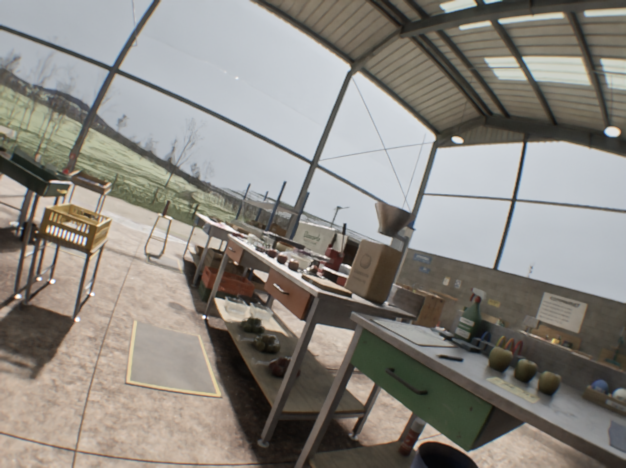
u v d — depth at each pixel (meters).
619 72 3.865
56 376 1.074
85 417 0.954
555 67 5.481
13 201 3.482
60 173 3.138
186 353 1.981
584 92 5.467
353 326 1.530
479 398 0.602
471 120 10.996
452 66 8.612
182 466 0.975
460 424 0.612
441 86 9.785
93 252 1.658
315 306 1.334
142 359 1.635
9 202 3.316
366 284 1.654
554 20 4.167
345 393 1.799
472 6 5.202
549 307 6.533
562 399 0.631
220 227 3.872
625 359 4.377
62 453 0.714
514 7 4.258
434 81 9.686
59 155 24.130
